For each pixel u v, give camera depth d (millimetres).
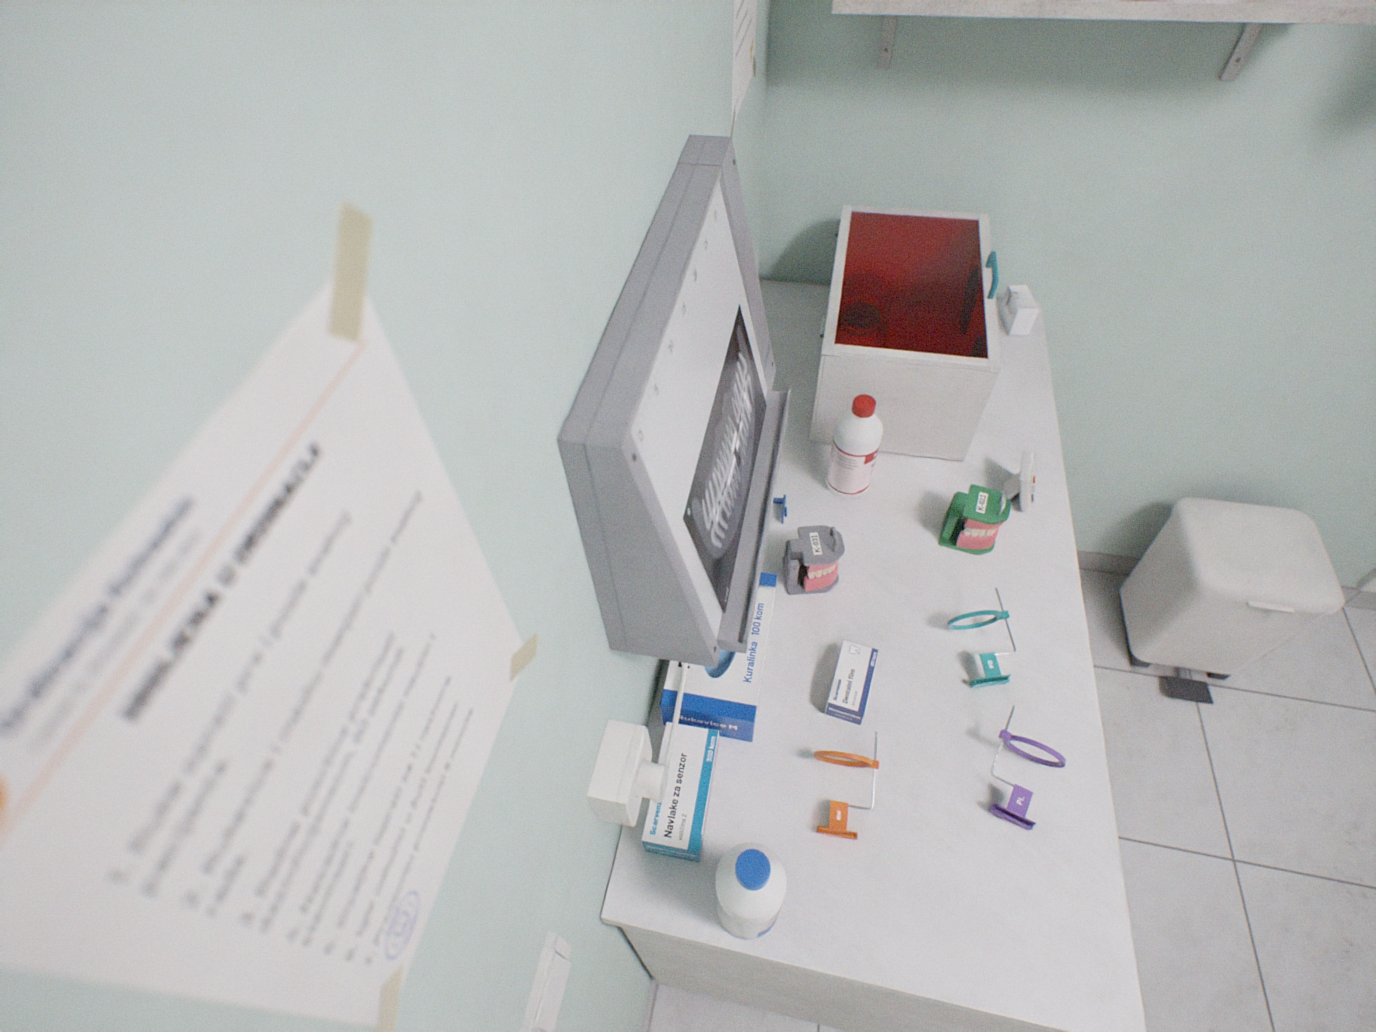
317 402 246
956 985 800
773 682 1032
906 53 1241
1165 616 1786
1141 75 1195
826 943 830
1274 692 1909
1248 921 1593
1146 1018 1495
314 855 280
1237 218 1333
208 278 197
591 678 667
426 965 398
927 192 1415
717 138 740
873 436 1123
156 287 182
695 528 638
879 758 958
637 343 543
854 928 838
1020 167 1343
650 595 620
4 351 150
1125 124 1254
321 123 231
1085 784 925
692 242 624
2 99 144
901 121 1326
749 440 815
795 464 1286
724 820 919
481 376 365
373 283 268
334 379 253
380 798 323
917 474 1258
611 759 730
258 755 241
